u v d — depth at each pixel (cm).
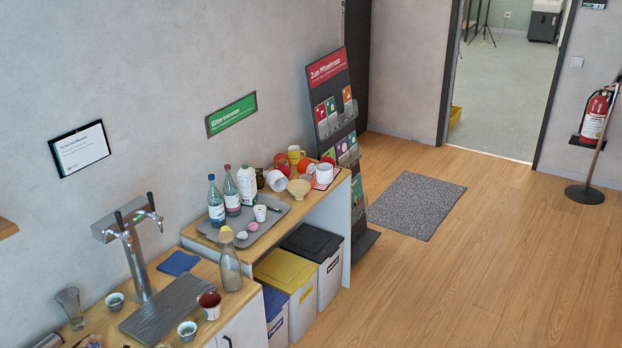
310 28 304.8
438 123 507.5
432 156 505.0
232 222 261.1
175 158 240.0
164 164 235.2
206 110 248.7
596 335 314.6
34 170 183.8
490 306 335.5
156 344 202.5
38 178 185.9
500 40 811.3
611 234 395.5
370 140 537.7
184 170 247.3
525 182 460.3
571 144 430.1
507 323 323.3
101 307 221.2
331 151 332.8
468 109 596.2
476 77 681.0
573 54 415.4
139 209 204.4
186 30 224.7
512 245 386.9
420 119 517.8
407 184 461.9
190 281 232.4
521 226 406.3
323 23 315.2
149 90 216.5
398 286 352.7
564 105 437.0
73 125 191.6
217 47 243.4
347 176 300.4
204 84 242.8
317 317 330.9
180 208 252.3
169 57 220.7
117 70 200.9
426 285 352.9
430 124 514.3
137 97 212.3
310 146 342.9
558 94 435.5
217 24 239.4
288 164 302.4
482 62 729.2
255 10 259.1
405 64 498.7
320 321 327.9
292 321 301.5
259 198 278.5
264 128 293.1
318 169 287.1
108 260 223.3
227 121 263.2
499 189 451.8
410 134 531.9
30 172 182.8
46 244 196.0
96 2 186.2
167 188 241.0
